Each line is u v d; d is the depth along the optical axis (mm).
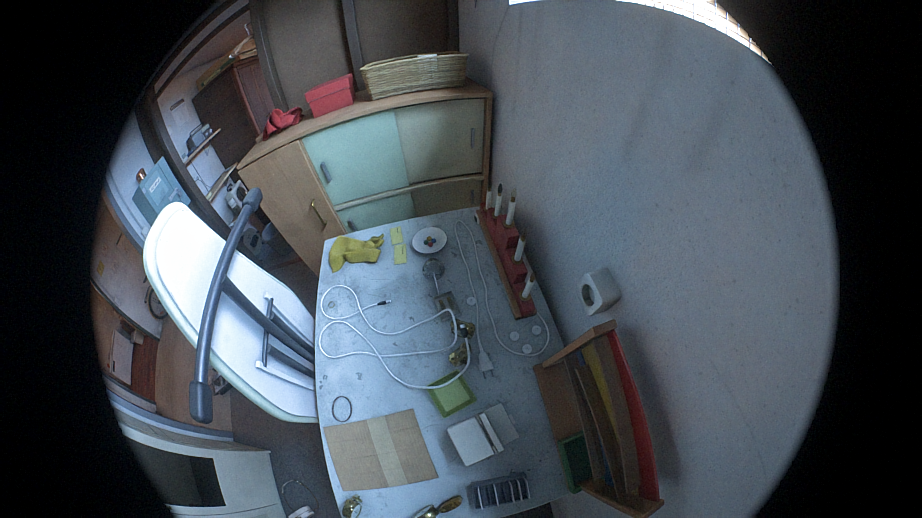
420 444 428
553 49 272
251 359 283
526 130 510
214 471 339
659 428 237
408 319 591
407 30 644
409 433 441
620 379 276
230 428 885
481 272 662
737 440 79
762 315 87
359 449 412
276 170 562
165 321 1261
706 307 170
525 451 417
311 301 1482
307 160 595
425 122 649
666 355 241
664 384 241
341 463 387
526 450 418
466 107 630
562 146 394
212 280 185
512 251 580
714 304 158
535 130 469
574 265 474
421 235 718
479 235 733
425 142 715
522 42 342
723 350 141
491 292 628
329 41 558
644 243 266
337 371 514
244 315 286
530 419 457
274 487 718
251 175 525
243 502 378
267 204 650
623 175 269
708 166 128
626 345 336
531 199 606
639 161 229
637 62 143
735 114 61
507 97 537
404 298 622
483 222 733
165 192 460
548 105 380
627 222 291
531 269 665
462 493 367
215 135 896
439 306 607
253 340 303
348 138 603
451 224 760
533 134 484
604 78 213
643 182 236
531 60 353
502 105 588
